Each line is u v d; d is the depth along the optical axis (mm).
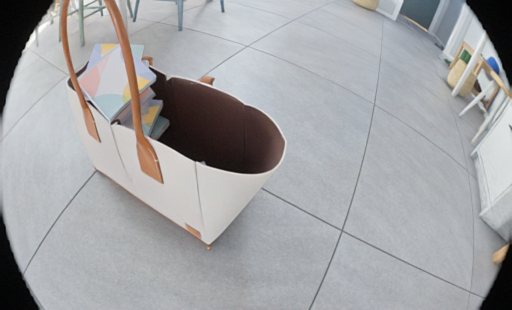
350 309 426
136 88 211
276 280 452
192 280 424
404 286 466
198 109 427
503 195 517
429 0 2780
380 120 836
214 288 422
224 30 1073
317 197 587
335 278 469
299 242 510
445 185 705
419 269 498
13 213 364
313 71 947
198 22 1112
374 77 1054
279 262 477
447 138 905
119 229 449
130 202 492
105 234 434
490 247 561
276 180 597
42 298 282
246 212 534
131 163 352
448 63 1964
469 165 831
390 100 952
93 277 369
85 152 541
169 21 1098
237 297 419
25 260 313
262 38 1068
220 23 1129
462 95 1334
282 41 1083
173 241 464
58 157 510
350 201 595
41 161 486
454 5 2269
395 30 2029
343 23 1557
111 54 307
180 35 991
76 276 355
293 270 470
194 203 345
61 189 461
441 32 2921
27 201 404
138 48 348
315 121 753
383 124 825
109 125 310
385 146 751
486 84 1382
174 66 821
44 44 930
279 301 426
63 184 470
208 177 290
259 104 754
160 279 410
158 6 1274
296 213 552
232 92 770
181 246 461
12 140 489
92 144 399
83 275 363
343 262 494
